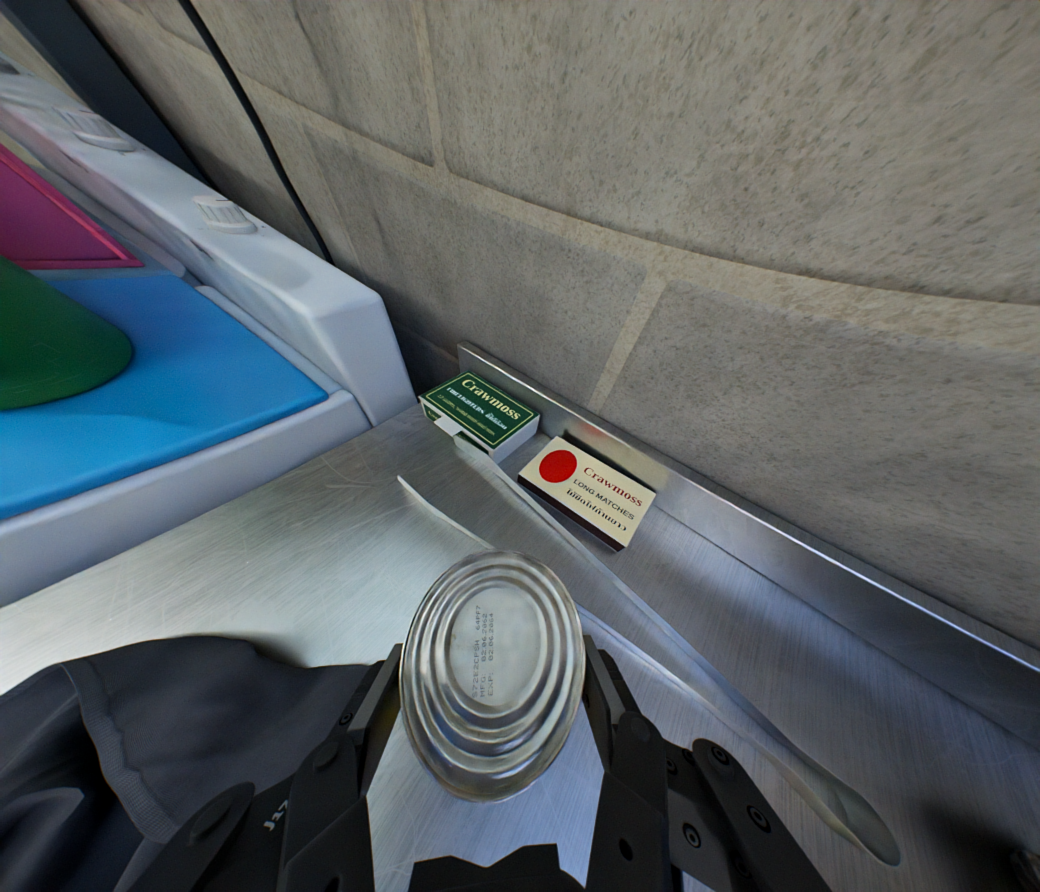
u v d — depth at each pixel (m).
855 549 0.216
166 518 0.277
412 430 0.321
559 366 0.282
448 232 0.271
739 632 0.225
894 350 0.147
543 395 0.290
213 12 0.312
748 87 0.132
